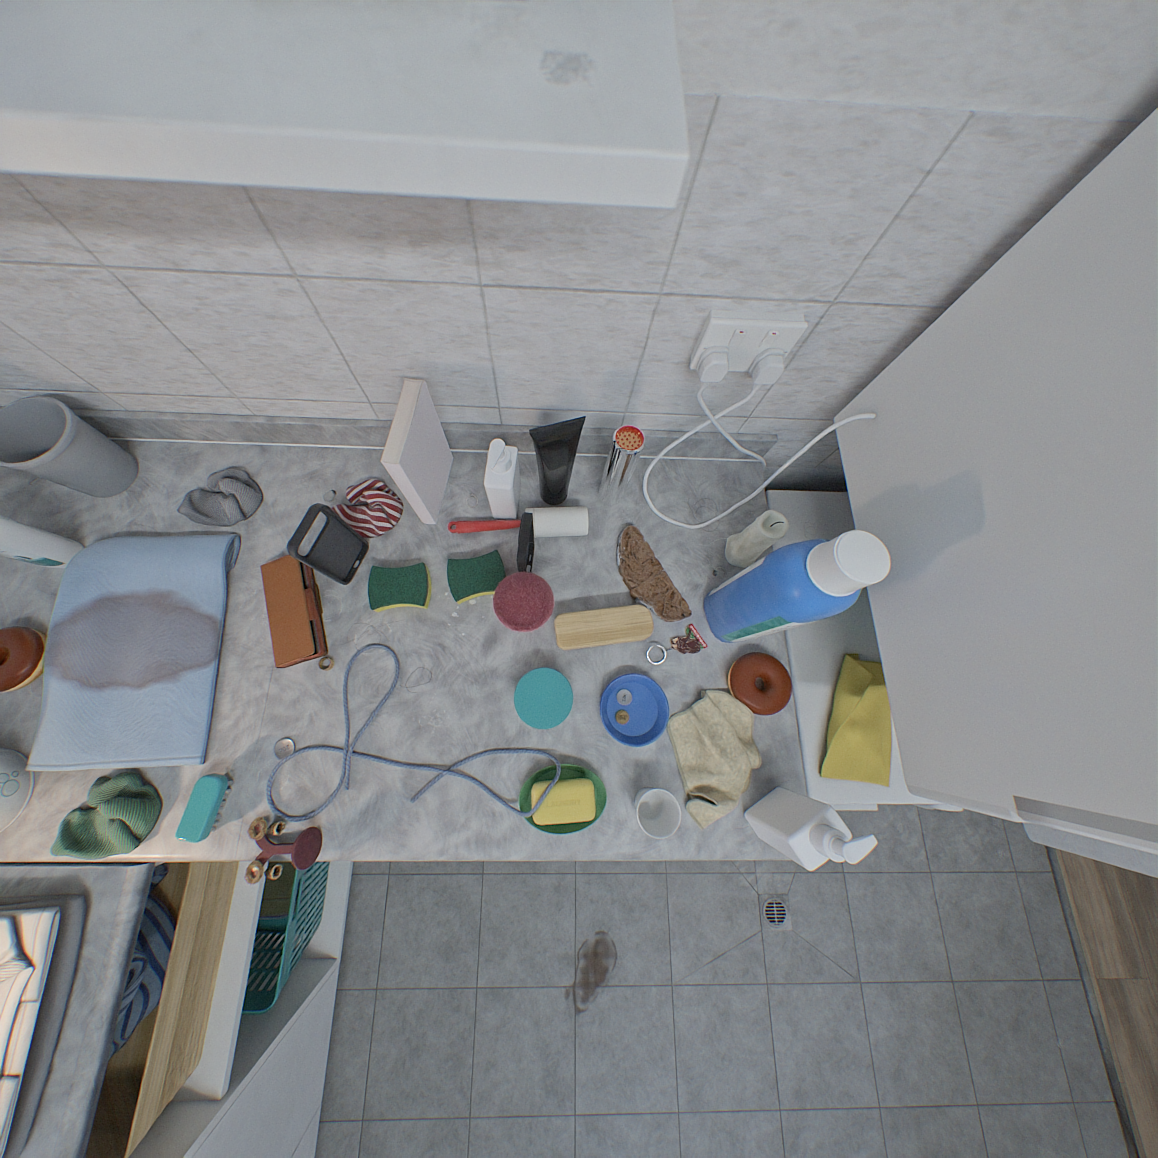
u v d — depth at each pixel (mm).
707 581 692
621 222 395
